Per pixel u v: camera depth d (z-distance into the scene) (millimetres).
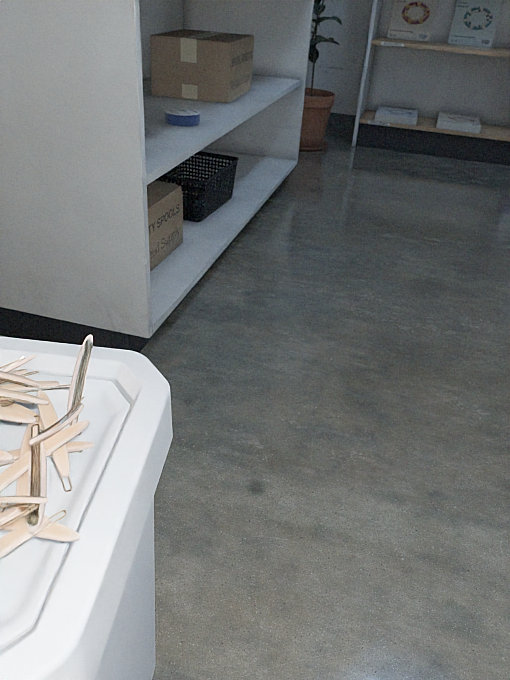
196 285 1567
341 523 909
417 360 1323
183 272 1408
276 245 1837
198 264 1452
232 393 1173
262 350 1316
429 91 3045
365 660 727
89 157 1005
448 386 1244
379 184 2475
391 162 2798
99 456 417
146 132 1324
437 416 1153
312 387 1208
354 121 3230
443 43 2861
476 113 3038
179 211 1495
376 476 1001
